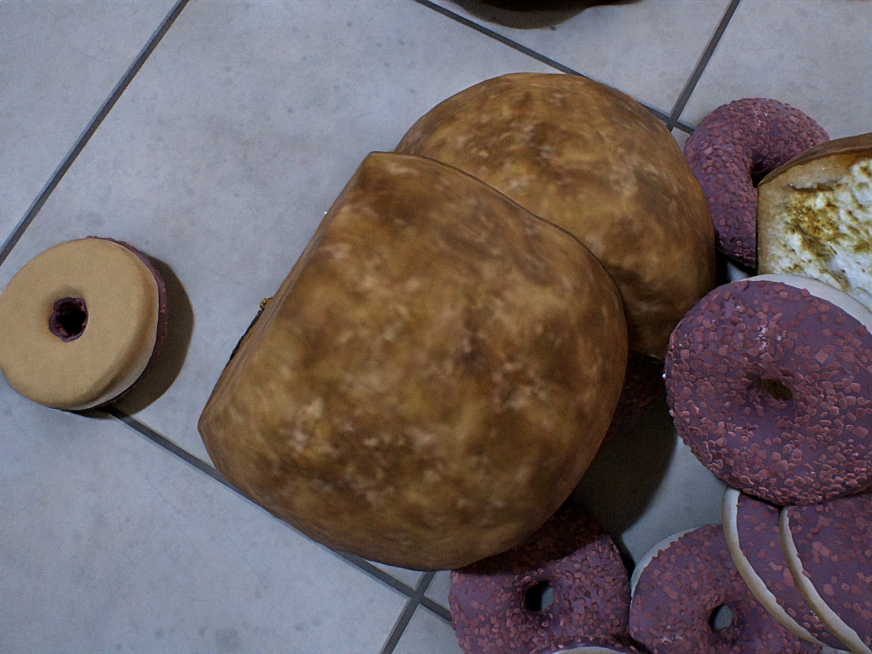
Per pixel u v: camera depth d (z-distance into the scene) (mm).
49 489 353
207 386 363
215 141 393
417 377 205
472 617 306
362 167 228
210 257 378
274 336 208
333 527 232
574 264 237
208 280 375
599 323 236
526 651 302
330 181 386
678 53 399
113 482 353
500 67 399
